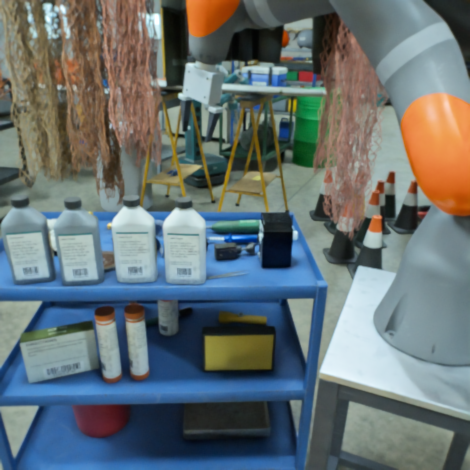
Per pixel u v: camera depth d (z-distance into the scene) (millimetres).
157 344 1482
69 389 1287
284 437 1543
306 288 1112
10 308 2585
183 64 2676
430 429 1841
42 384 1303
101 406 1453
